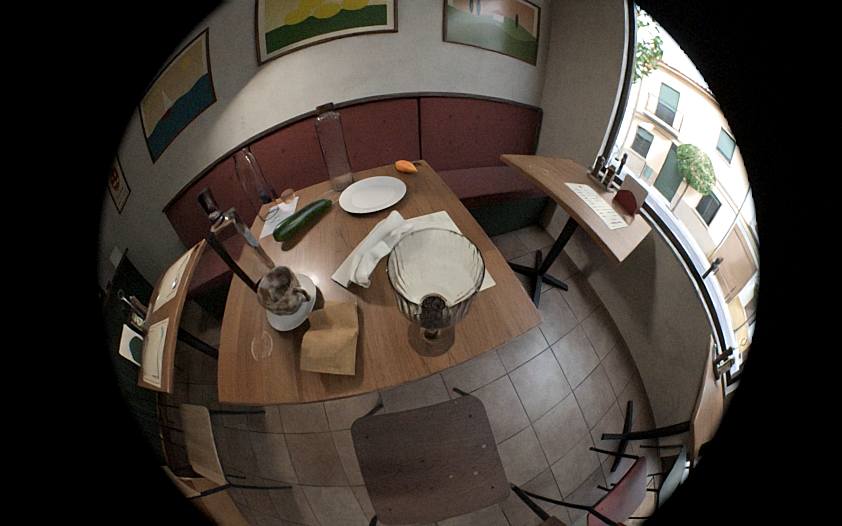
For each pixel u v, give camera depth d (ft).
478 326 0.992
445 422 1.382
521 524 0.880
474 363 3.053
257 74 1.209
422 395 2.730
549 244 4.825
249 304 1.015
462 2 1.153
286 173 2.814
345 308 0.975
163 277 1.063
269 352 0.835
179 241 2.136
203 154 1.538
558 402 2.435
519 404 2.536
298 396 0.714
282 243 1.385
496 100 3.061
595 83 1.705
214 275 2.294
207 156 1.641
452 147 3.744
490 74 2.704
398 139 3.264
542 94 3.201
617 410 1.949
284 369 0.791
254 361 0.780
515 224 4.886
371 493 0.873
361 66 2.046
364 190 1.783
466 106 3.099
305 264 1.243
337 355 0.794
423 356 0.898
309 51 1.402
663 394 1.313
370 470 1.044
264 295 0.880
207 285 2.241
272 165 2.559
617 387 2.282
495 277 1.185
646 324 2.279
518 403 2.550
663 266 1.806
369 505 1.361
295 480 1.382
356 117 2.664
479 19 1.524
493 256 1.290
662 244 1.769
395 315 1.032
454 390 2.652
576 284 3.996
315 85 1.999
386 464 1.102
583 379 2.608
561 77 2.369
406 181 1.913
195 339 1.420
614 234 1.532
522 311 1.037
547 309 3.631
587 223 1.604
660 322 1.881
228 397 0.579
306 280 1.105
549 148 3.965
